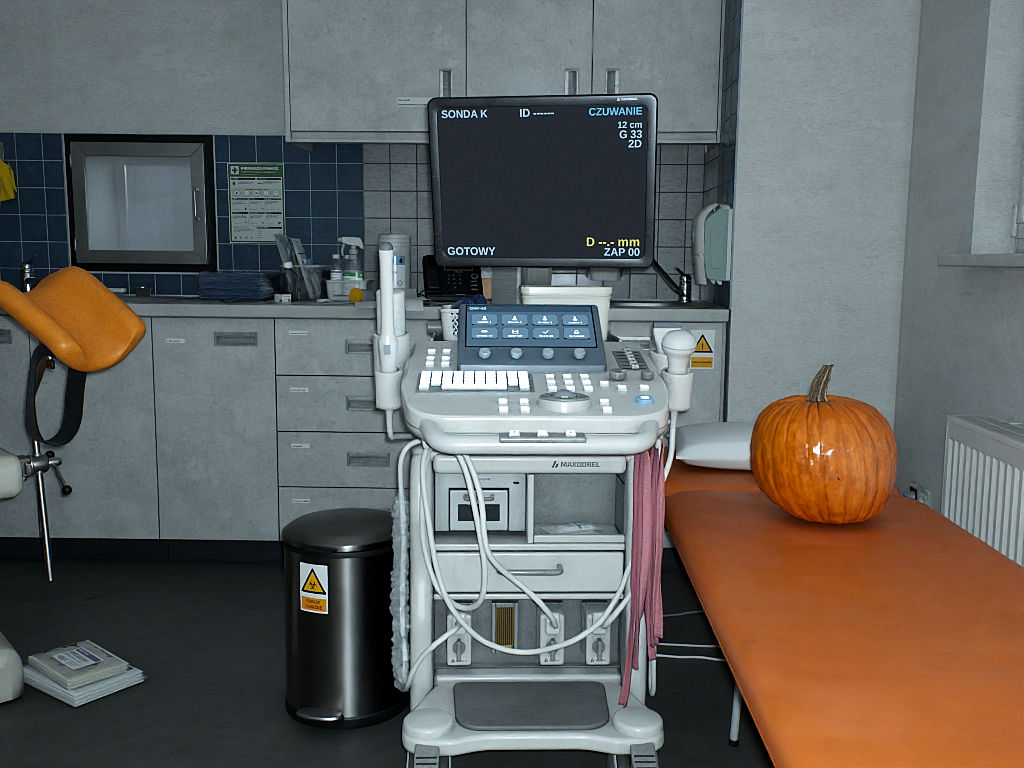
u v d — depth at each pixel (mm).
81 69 3682
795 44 2999
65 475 3284
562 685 1946
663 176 3641
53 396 3251
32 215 3752
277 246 3730
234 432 3243
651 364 1913
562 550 2103
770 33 2997
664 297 3698
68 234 3764
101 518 3298
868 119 3019
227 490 3269
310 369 3206
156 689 2386
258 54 3650
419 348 1995
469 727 1781
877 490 1797
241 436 3244
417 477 1909
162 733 2169
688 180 3640
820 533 1816
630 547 1938
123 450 3265
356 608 2155
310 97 3339
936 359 2804
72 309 2052
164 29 3652
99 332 2019
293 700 2230
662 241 3672
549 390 1747
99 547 3385
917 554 1704
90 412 3253
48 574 2249
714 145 3470
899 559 1675
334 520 2219
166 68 3670
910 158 3028
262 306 3165
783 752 1051
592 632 1945
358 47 3312
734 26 3096
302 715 2156
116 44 3666
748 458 2305
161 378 3229
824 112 3021
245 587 3115
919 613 1418
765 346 3119
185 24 3647
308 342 3195
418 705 1878
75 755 2076
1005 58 2526
